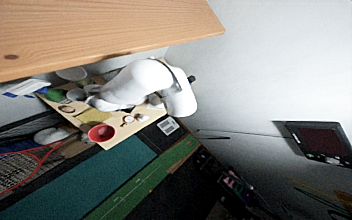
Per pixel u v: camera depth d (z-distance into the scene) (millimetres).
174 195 1463
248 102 583
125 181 1234
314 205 869
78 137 1056
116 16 202
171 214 1398
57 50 152
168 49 703
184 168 1607
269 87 457
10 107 466
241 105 630
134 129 589
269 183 1137
